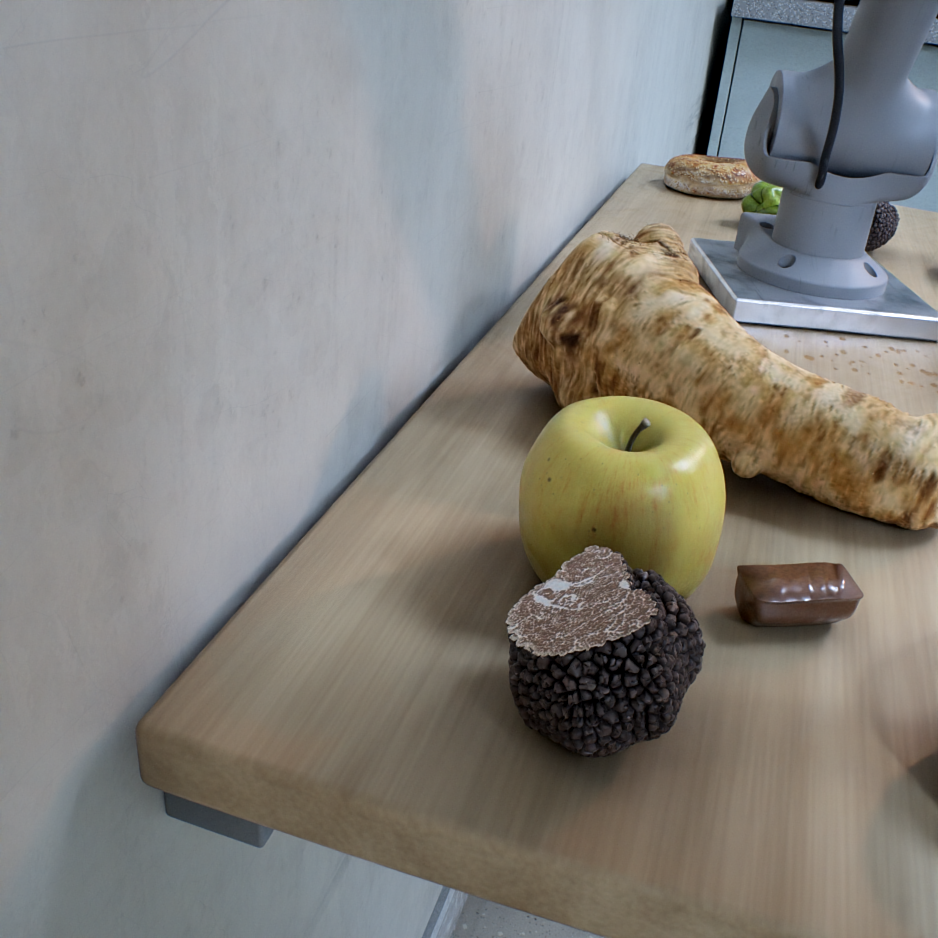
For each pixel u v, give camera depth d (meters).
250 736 0.291
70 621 0.273
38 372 0.237
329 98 0.355
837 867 0.266
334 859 0.588
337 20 0.346
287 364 0.373
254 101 0.305
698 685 0.329
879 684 0.337
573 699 0.272
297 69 0.326
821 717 0.320
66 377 0.248
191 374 0.307
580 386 0.483
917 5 0.551
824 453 0.420
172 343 0.292
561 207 0.806
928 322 0.652
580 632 0.281
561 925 1.090
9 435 0.232
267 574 0.399
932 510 0.411
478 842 0.267
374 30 0.378
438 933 0.969
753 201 0.875
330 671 0.320
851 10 1.693
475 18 0.490
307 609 0.347
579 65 0.751
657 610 0.278
